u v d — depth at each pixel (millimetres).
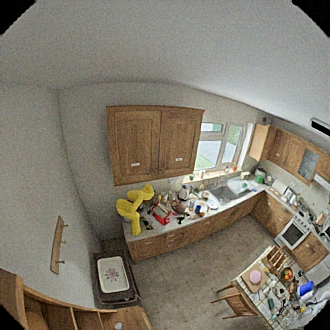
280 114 1353
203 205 1808
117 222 1934
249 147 2340
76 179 1351
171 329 772
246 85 626
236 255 1836
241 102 1688
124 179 1252
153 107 1010
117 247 1958
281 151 1991
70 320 146
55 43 142
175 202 1761
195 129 1285
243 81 562
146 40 268
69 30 117
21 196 371
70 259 708
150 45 308
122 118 973
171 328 788
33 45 86
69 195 1108
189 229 1707
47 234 534
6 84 156
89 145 1246
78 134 1140
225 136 2104
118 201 997
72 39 164
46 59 204
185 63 488
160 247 1673
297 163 1644
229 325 683
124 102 1180
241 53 249
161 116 1089
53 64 273
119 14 119
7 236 188
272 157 2232
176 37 244
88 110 1072
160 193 1955
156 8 111
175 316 971
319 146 1210
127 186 1674
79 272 750
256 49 187
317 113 358
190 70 601
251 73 391
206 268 1683
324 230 835
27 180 448
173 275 1594
